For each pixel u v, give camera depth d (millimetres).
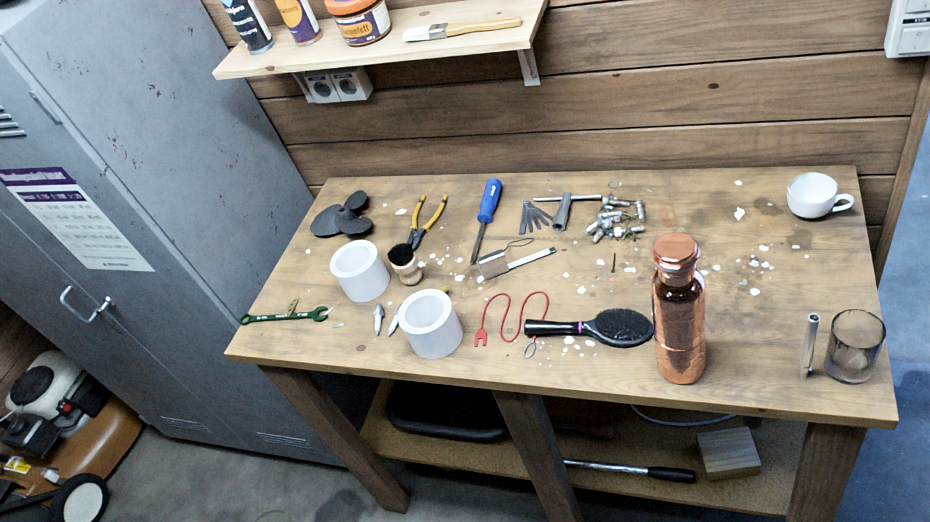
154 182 1259
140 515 2164
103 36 1145
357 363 1222
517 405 1213
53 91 1061
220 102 1420
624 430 1606
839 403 932
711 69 1181
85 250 1397
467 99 1381
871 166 1241
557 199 1374
